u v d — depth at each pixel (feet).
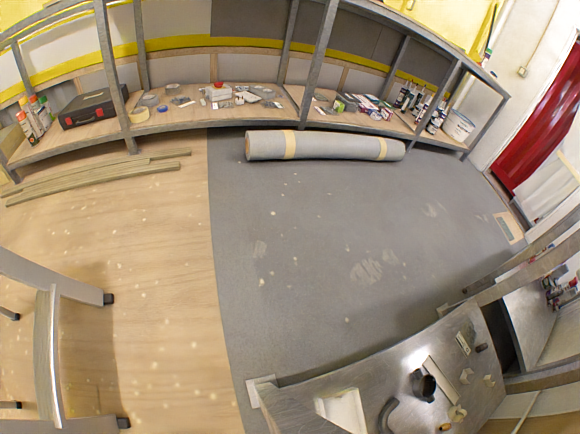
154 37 3.100
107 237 2.367
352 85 4.885
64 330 1.624
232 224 2.773
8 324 1.344
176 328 1.980
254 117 3.354
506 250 3.569
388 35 3.578
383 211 3.361
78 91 3.065
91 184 2.762
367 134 4.835
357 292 2.506
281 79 4.326
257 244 2.669
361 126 3.914
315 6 2.969
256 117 3.362
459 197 4.212
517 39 2.329
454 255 3.121
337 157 3.733
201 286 2.276
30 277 1.046
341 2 2.821
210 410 1.593
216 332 2.037
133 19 2.520
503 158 6.853
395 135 4.241
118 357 1.669
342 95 3.955
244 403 1.682
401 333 2.267
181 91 3.718
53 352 0.980
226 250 2.559
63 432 0.692
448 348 1.566
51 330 1.056
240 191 3.103
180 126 3.112
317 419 0.558
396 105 5.063
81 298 1.573
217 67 3.895
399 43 3.754
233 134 3.900
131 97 3.476
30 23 0.746
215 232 2.670
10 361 1.121
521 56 2.532
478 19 2.812
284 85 4.474
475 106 4.993
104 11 1.249
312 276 2.542
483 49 3.547
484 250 3.372
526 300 2.030
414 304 2.507
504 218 4.369
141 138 3.554
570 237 0.804
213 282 2.325
